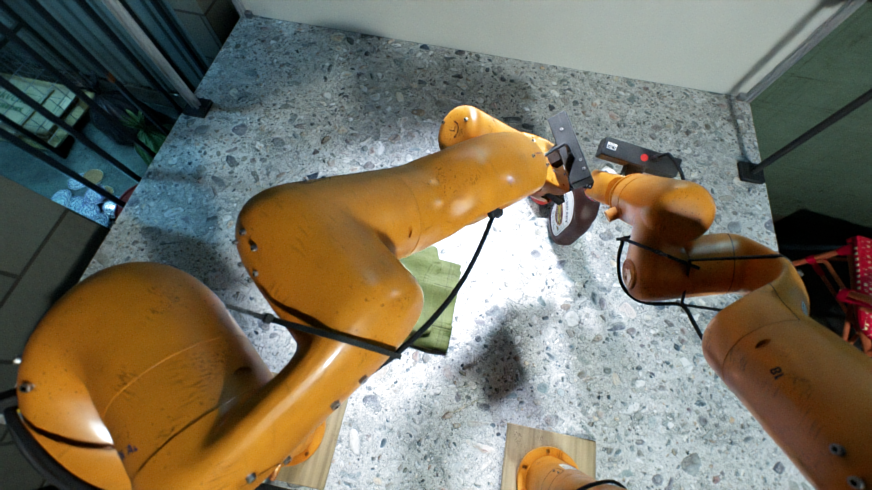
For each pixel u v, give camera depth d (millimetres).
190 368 204
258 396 190
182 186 907
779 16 871
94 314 211
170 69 879
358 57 1101
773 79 999
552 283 839
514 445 695
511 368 763
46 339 213
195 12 1272
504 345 781
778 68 973
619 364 773
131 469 185
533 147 397
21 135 1800
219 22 1348
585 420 728
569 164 537
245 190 908
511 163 349
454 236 878
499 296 823
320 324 197
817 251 1875
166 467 178
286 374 190
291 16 1134
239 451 181
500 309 811
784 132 1382
